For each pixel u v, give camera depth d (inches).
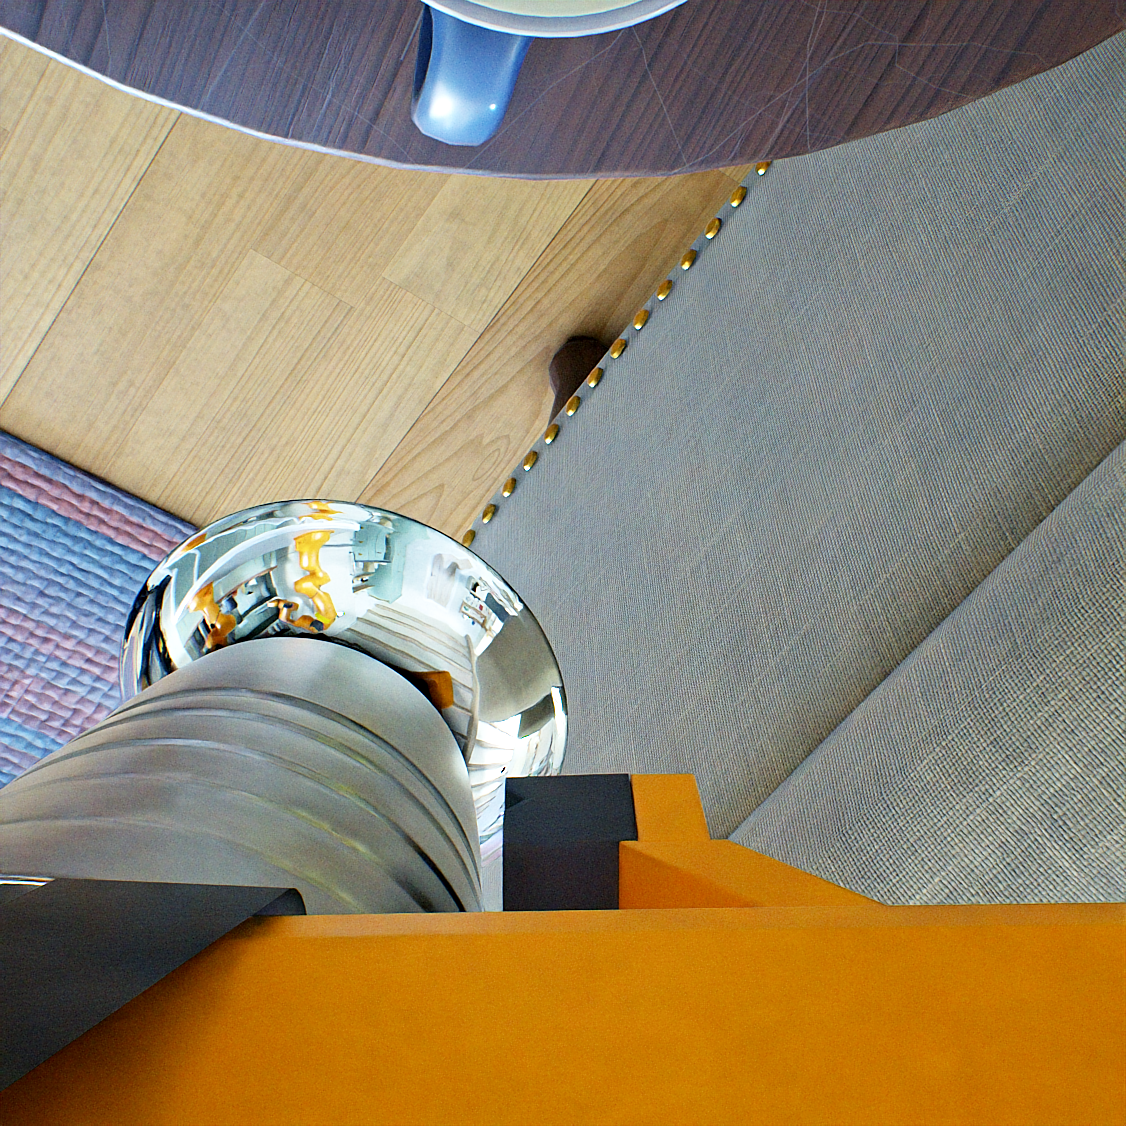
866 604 22.79
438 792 6.23
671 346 31.43
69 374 42.66
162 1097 3.14
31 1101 3.13
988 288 23.54
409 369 43.21
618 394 32.54
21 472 43.87
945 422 23.04
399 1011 3.43
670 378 30.82
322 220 40.86
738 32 16.15
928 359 24.00
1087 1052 3.31
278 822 5.24
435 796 6.22
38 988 3.14
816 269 27.91
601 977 3.57
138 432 43.69
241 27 15.82
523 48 12.64
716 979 3.56
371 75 16.14
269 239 41.04
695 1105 3.12
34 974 3.22
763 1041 3.33
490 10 11.97
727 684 24.72
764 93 16.49
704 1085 3.19
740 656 24.75
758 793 23.16
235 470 44.49
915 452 23.31
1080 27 16.35
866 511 23.67
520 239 41.46
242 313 42.06
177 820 5.07
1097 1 16.22
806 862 20.58
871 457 24.13
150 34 15.80
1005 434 21.89
